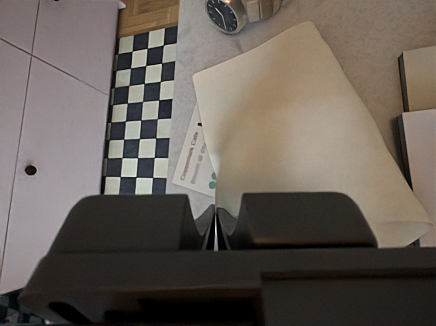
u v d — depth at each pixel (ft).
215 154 0.611
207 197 0.653
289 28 0.599
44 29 3.419
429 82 0.488
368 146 0.474
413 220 0.407
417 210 0.410
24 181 3.201
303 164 0.545
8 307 3.035
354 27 0.574
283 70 0.586
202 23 0.723
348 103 0.506
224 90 0.665
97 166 4.310
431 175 0.445
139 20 4.760
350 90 0.511
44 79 3.427
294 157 0.552
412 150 0.459
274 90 0.590
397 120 0.496
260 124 0.564
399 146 0.515
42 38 3.394
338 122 0.513
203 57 0.708
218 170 0.577
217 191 0.484
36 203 3.346
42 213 3.424
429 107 0.483
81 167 4.005
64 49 3.702
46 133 3.462
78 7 3.917
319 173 0.527
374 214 0.442
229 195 0.472
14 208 3.095
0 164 2.948
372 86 0.547
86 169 4.096
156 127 4.322
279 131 0.553
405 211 0.415
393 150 0.518
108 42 4.512
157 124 4.328
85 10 4.040
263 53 0.633
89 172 4.154
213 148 0.631
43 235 3.440
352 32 0.575
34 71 3.301
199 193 0.662
